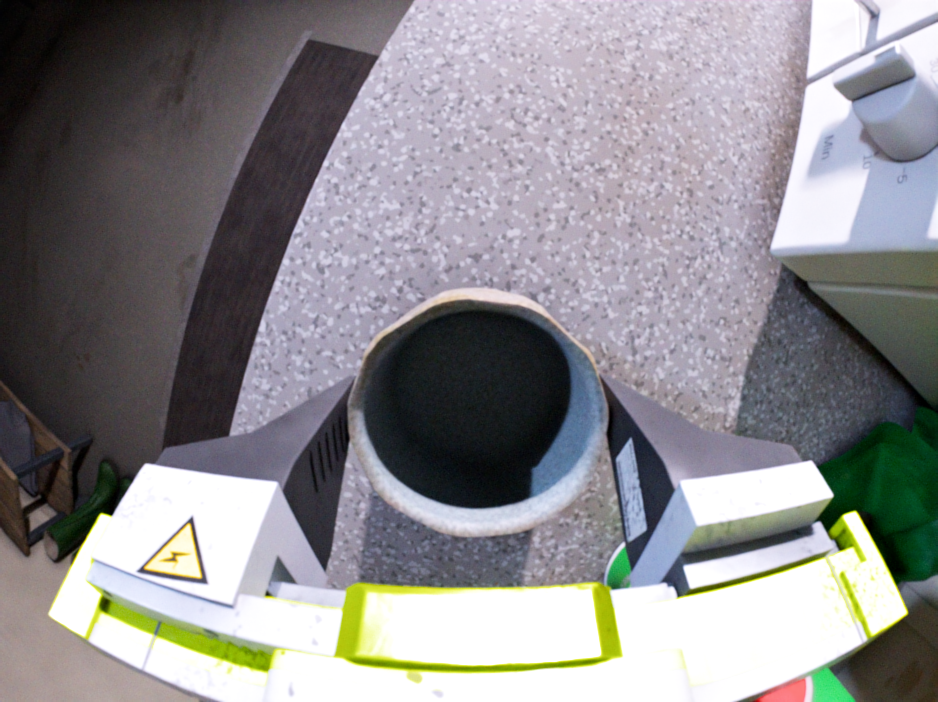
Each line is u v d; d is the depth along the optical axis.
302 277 0.180
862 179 0.106
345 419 0.122
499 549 0.200
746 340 0.185
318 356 0.185
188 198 1.035
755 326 0.184
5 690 0.308
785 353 0.186
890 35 0.079
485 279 0.181
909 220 0.081
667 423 0.099
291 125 1.010
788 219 0.152
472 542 0.199
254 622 0.052
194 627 0.051
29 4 0.756
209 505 0.069
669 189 0.175
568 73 0.167
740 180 0.173
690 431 0.094
